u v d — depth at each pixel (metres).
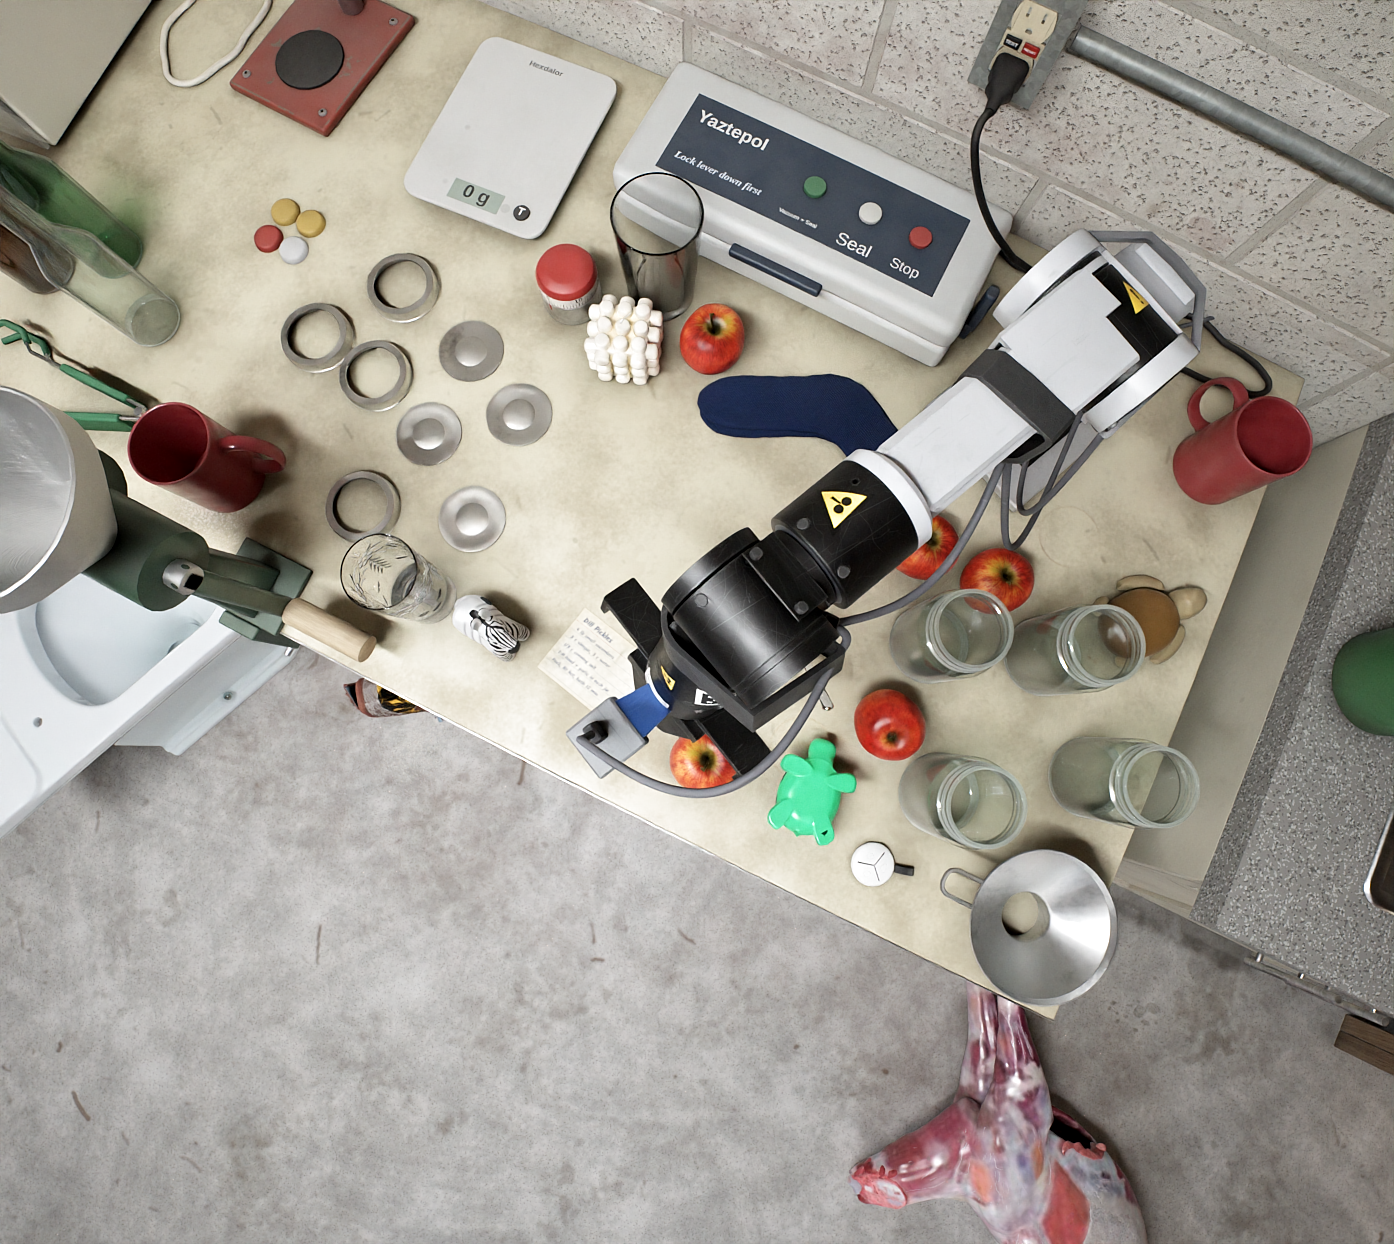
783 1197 1.502
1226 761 0.802
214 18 0.838
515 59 0.815
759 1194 1.503
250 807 1.584
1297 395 0.797
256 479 0.755
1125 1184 1.382
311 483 0.770
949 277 0.713
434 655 0.750
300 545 0.762
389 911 1.562
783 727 0.746
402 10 0.842
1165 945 1.573
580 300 0.750
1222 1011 1.557
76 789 1.583
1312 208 0.630
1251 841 0.718
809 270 0.724
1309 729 0.732
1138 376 0.376
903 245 0.716
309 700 1.614
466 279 0.800
